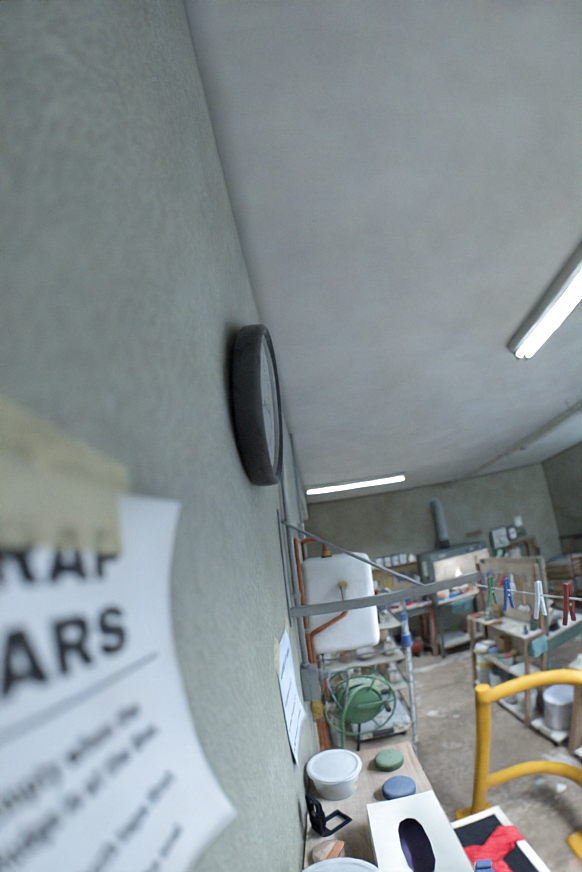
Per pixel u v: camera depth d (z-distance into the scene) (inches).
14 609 2.01
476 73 7.67
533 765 25.63
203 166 11.28
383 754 17.37
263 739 9.15
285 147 15.80
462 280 30.82
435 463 126.29
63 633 2.62
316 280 30.79
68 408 3.64
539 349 45.43
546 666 54.98
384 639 80.16
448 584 24.84
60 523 3.12
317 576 37.36
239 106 11.87
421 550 168.46
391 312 36.79
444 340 43.20
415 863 4.95
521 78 6.60
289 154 16.45
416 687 100.36
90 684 2.70
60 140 2.17
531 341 38.08
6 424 2.39
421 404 65.96
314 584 37.00
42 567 2.64
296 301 33.71
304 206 21.59
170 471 7.20
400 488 177.70
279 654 16.87
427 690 94.96
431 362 49.32
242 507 14.67
